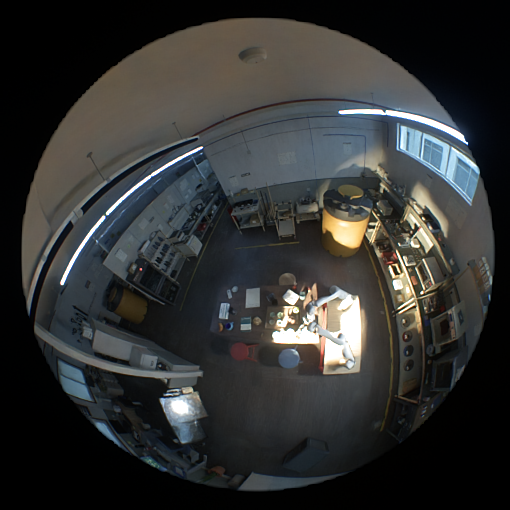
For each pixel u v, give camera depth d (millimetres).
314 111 1609
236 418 1219
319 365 1503
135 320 2915
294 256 3052
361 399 908
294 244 3269
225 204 5704
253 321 1666
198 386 1725
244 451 638
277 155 2616
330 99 740
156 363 1524
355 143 1935
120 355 1175
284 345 1969
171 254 3579
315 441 581
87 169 249
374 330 1564
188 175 4467
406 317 1251
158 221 3326
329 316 1560
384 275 2037
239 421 1170
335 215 2036
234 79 324
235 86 419
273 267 3040
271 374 1699
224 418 1228
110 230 3451
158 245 3148
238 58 143
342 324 1431
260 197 3601
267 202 3645
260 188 3380
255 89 542
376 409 623
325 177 2822
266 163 2812
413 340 984
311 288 1747
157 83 125
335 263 2614
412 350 868
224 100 624
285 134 2193
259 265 3190
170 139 1078
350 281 2269
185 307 3023
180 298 3250
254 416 1219
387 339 1355
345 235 2168
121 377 1779
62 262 367
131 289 3966
